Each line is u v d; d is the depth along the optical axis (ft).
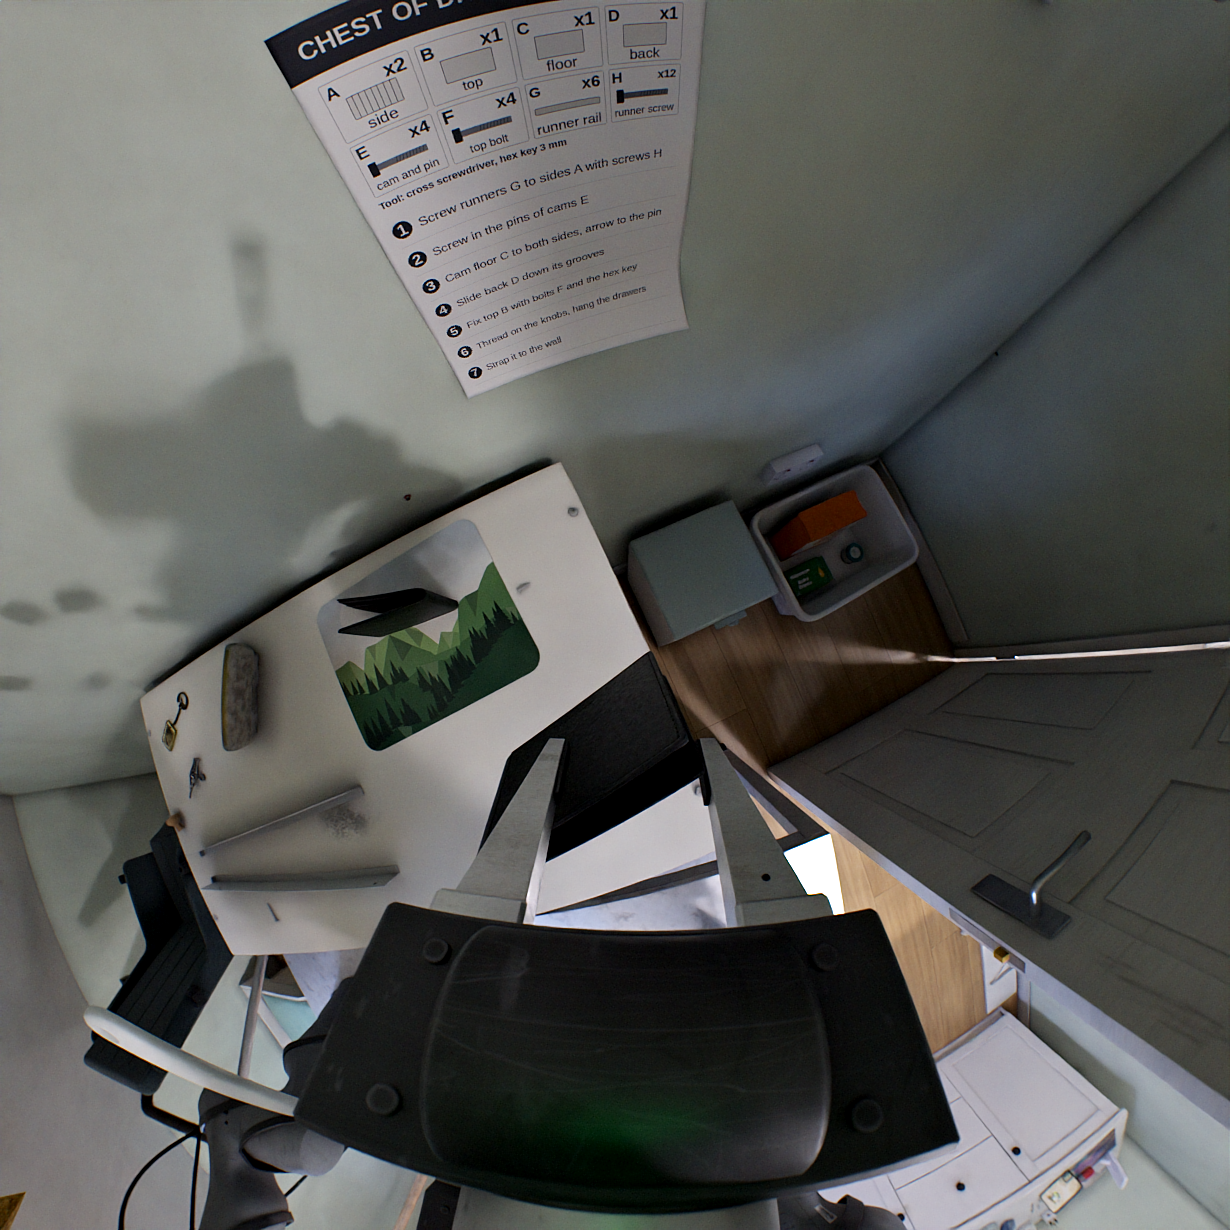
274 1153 0.520
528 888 0.336
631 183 0.627
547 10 0.241
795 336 1.413
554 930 0.236
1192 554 1.095
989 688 2.979
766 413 2.061
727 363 1.473
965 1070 2.431
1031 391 2.003
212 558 1.174
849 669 4.178
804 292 1.150
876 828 2.149
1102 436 1.560
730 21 0.278
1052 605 2.523
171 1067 0.210
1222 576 0.894
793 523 3.736
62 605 0.804
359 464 1.186
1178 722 0.945
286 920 1.385
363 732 1.487
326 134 0.326
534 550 1.542
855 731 3.862
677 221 0.760
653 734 0.510
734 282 1.032
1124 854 0.745
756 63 0.364
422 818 1.427
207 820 1.481
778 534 4.149
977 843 1.493
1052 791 1.390
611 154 0.547
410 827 1.425
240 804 1.482
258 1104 0.255
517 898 0.322
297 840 1.442
